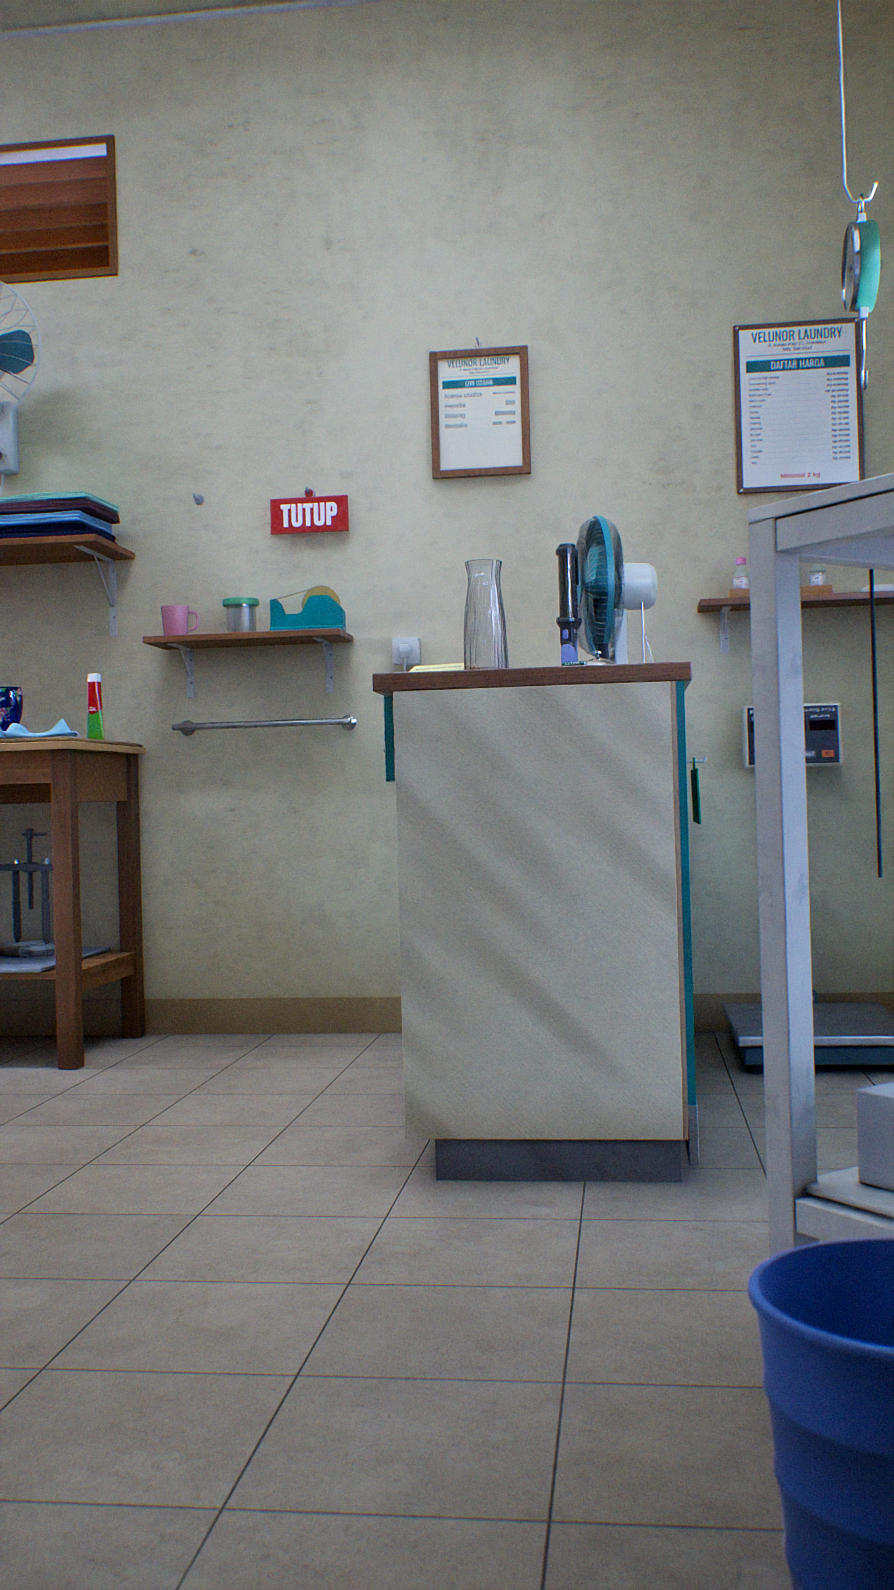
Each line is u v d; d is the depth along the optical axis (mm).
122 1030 3942
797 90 3785
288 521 3929
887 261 3754
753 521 1545
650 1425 1450
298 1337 1713
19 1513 1304
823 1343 949
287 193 3963
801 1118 1524
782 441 3775
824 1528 974
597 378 3850
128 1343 1709
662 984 2340
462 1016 2382
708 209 3814
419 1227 2138
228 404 3982
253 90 3976
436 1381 1573
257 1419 1489
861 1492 947
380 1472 1364
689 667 2336
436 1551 1219
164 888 4000
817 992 3770
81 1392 1570
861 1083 3084
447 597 3901
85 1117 2956
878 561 1613
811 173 3780
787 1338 985
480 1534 1245
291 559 3957
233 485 3979
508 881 2373
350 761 3933
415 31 3918
